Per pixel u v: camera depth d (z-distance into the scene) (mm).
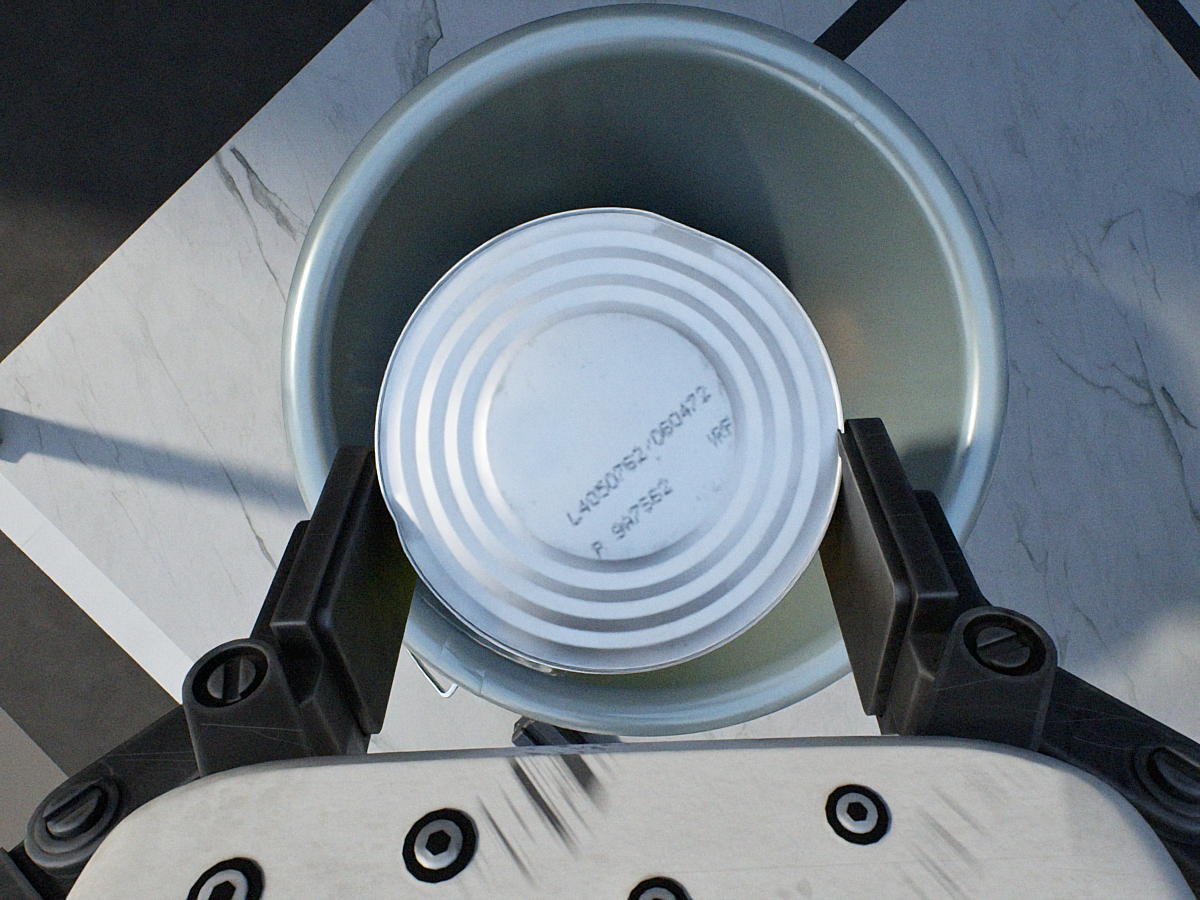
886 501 118
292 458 318
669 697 328
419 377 134
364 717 124
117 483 581
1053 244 590
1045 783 73
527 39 308
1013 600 605
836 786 73
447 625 325
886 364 390
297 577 114
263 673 107
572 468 132
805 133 342
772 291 136
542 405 133
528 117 348
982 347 321
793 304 135
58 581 587
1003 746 77
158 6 1303
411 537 131
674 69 327
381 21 567
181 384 578
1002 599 605
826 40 576
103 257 1324
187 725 106
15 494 583
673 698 328
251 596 589
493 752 80
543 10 570
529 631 130
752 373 134
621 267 136
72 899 73
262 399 581
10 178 1313
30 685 1363
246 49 1311
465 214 402
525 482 132
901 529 113
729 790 74
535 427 133
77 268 1324
